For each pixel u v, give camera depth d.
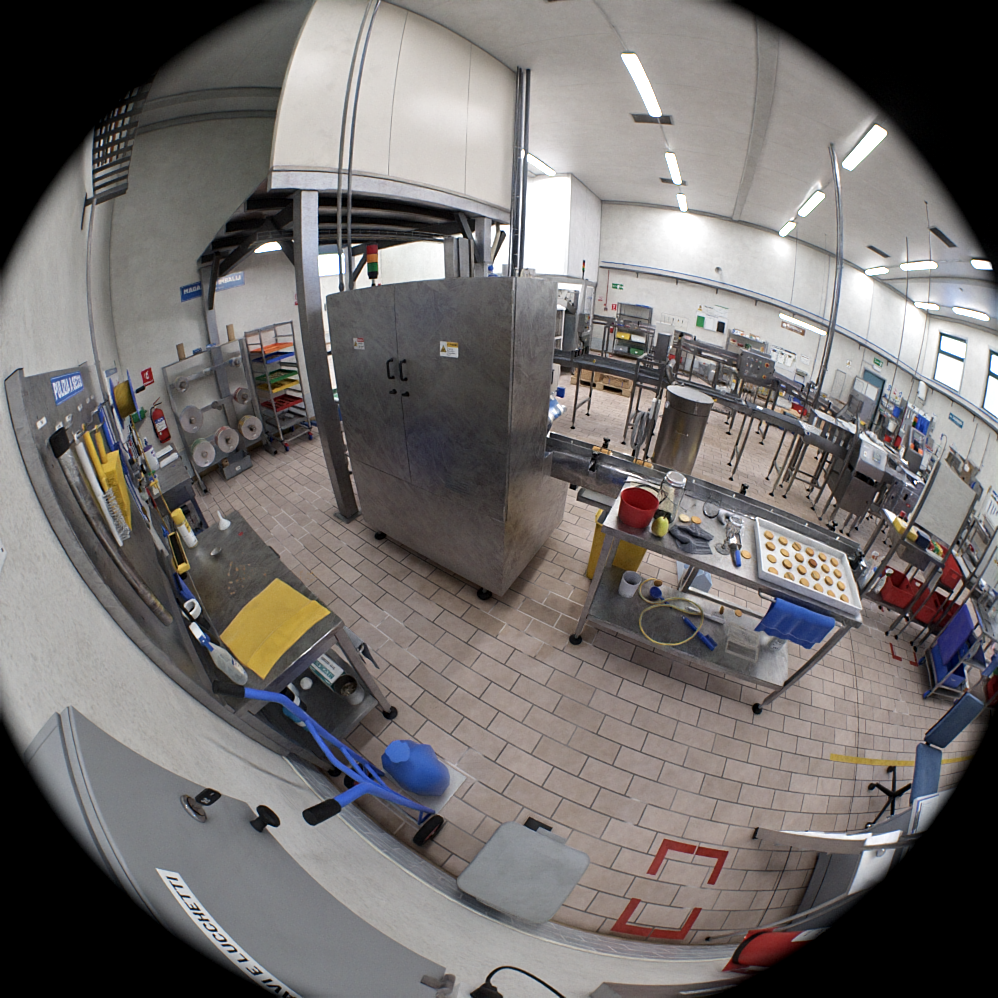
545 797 1.101
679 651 1.438
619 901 0.590
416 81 1.196
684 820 0.886
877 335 4.191
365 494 2.262
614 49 0.974
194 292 2.345
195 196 1.624
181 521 1.069
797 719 1.148
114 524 0.419
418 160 1.772
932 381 2.861
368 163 1.484
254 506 2.835
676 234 6.627
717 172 3.303
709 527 1.316
